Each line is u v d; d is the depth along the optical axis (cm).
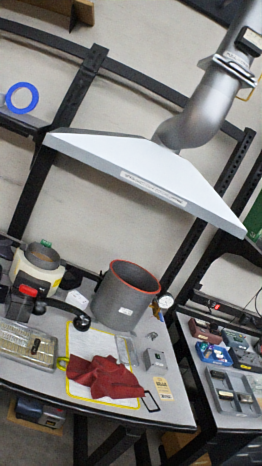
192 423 84.7
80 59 123.9
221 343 143.1
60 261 114.9
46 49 120.5
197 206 99.4
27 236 149.8
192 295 149.7
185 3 117.5
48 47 120.2
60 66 124.1
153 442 155.0
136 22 119.8
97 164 91.9
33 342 88.3
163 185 96.1
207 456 139.5
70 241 152.8
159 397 91.2
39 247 117.9
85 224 150.6
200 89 72.4
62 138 88.3
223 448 111.6
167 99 123.2
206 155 144.5
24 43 118.0
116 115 134.5
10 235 134.4
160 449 150.9
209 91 70.8
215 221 101.7
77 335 102.2
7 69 121.5
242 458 107.0
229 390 105.1
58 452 123.0
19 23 103.6
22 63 121.4
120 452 94.3
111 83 129.2
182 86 132.3
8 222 146.4
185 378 194.7
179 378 105.0
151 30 121.7
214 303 151.6
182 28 122.2
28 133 91.5
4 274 112.4
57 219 148.4
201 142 78.1
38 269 105.8
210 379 107.8
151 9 117.8
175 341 181.2
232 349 132.8
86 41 121.1
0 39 115.6
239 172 148.8
